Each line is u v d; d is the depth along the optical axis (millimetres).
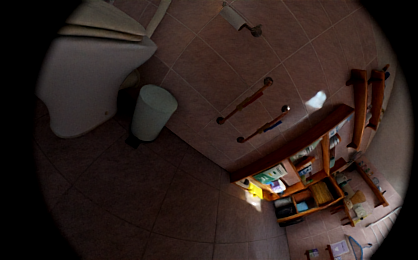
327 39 213
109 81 196
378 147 377
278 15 215
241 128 556
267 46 307
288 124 511
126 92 462
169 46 328
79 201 102
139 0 158
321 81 341
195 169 582
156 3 189
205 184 566
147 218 248
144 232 206
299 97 414
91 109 196
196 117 538
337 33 173
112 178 235
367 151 538
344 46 195
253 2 198
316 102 410
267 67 361
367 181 422
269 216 832
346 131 473
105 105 260
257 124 532
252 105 472
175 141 591
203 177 589
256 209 760
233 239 419
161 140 515
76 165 141
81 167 154
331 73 302
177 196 399
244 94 445
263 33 277
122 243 130
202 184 550
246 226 552
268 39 289
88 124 208
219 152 682
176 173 472
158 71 396
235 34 294
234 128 559
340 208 555
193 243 288
